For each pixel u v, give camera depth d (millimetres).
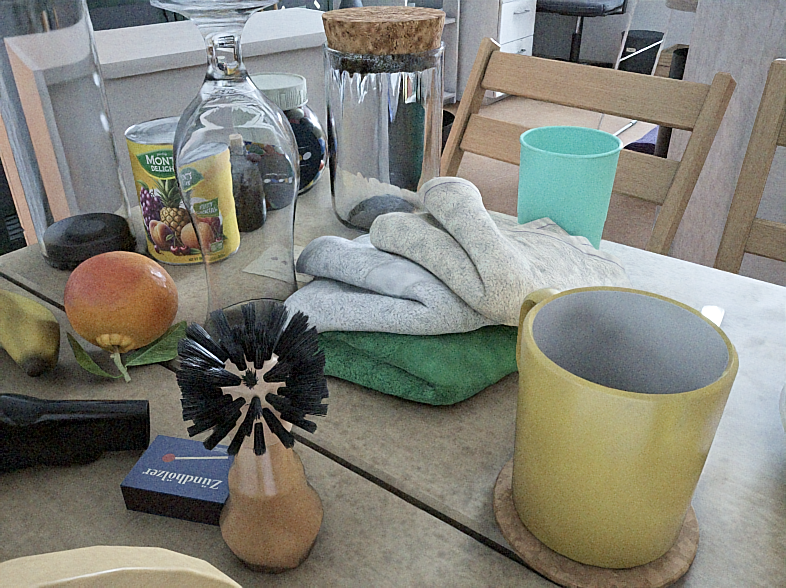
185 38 1341
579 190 494
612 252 569
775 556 304
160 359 437
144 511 328
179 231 538
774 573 297
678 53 2647
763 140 814
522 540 307
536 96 1021
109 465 357
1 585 138
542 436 276
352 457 362
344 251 427
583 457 264
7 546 312
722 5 1412
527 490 299
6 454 343
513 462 317
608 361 327
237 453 251
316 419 387
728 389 253
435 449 366
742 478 346
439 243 398
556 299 304
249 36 1354
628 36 4112
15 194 1418
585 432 257
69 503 334
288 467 283
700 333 290
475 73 1080
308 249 443
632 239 2298
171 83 1244
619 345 321
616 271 465
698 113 872
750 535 314
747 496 335
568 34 4588
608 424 251
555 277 411
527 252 412
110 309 404
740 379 417
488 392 408
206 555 307
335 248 430
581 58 4601
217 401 249
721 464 354
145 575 164
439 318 385
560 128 542
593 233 520
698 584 292
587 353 326
